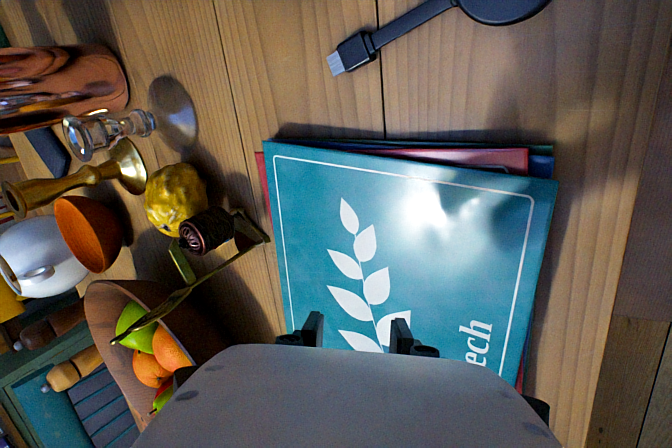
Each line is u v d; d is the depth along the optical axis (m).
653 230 0.468
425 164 0.248
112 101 0.424
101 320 0.566
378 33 0.248
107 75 0.409
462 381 0.111
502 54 0.220
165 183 0.376
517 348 0.262
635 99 0.195
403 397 0.094
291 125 0.326
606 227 0.224
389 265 0.296
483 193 0.234
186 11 0.342
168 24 0.361
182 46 0.362
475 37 0.224
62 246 0.621
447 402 0.094
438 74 0.244
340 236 0.312
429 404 0.092
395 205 0.272
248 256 0.433
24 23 0.509
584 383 0.269
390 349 0.203
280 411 0.084
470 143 0.244
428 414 0.087
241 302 0.478
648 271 0.486
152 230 0.535
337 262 0.326
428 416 0.086
